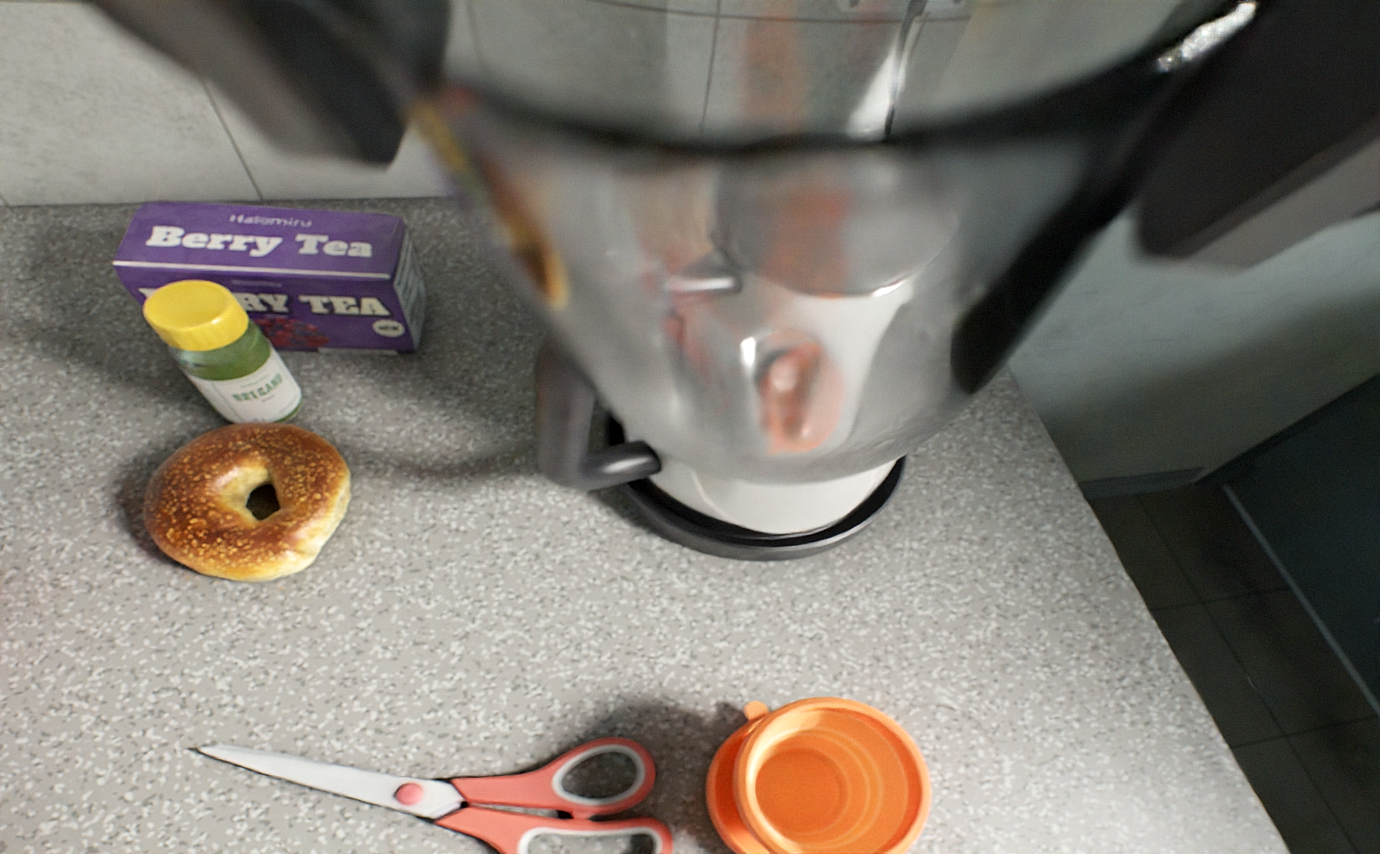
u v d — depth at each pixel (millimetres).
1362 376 1299
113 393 454
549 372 289
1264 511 1607
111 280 498
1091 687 437
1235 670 1453
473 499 448
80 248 509
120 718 362
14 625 378
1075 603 465
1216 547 1602
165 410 453
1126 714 431
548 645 408
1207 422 1363
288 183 544
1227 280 924
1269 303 998
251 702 373
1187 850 395
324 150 56
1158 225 59
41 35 426
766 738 348
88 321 479
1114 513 1614
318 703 377
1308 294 995
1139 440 1383
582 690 398
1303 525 1460
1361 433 1333
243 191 543
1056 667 440
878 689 419
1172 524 1619
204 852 338
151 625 386
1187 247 56
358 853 345
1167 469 1574
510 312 529
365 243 444
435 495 446
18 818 335
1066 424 1248
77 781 346
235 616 394
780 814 374
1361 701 1453
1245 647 1483
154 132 490
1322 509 1420
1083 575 476
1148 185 62
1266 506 1601
